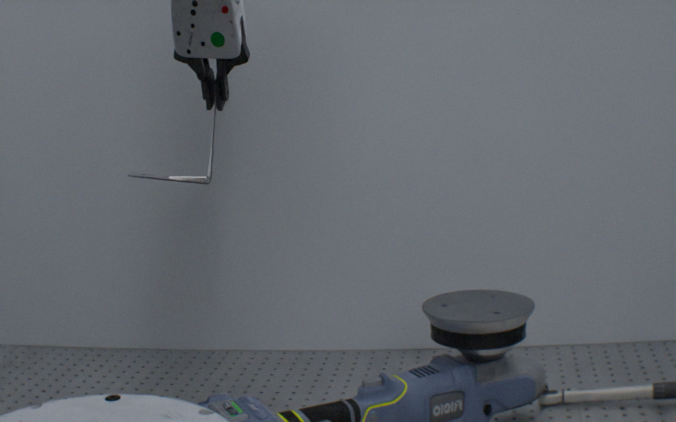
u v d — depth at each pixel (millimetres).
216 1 1364
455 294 1339
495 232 1572
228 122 1662
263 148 1652
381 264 1621
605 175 1521
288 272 1660
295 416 1188
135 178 1711
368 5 1589
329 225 1637
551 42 1524
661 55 1484
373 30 1591
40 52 1734
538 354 1534
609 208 1524
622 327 1534
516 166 1555
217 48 1400
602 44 1505
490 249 1576
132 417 483
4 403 1508
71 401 509
